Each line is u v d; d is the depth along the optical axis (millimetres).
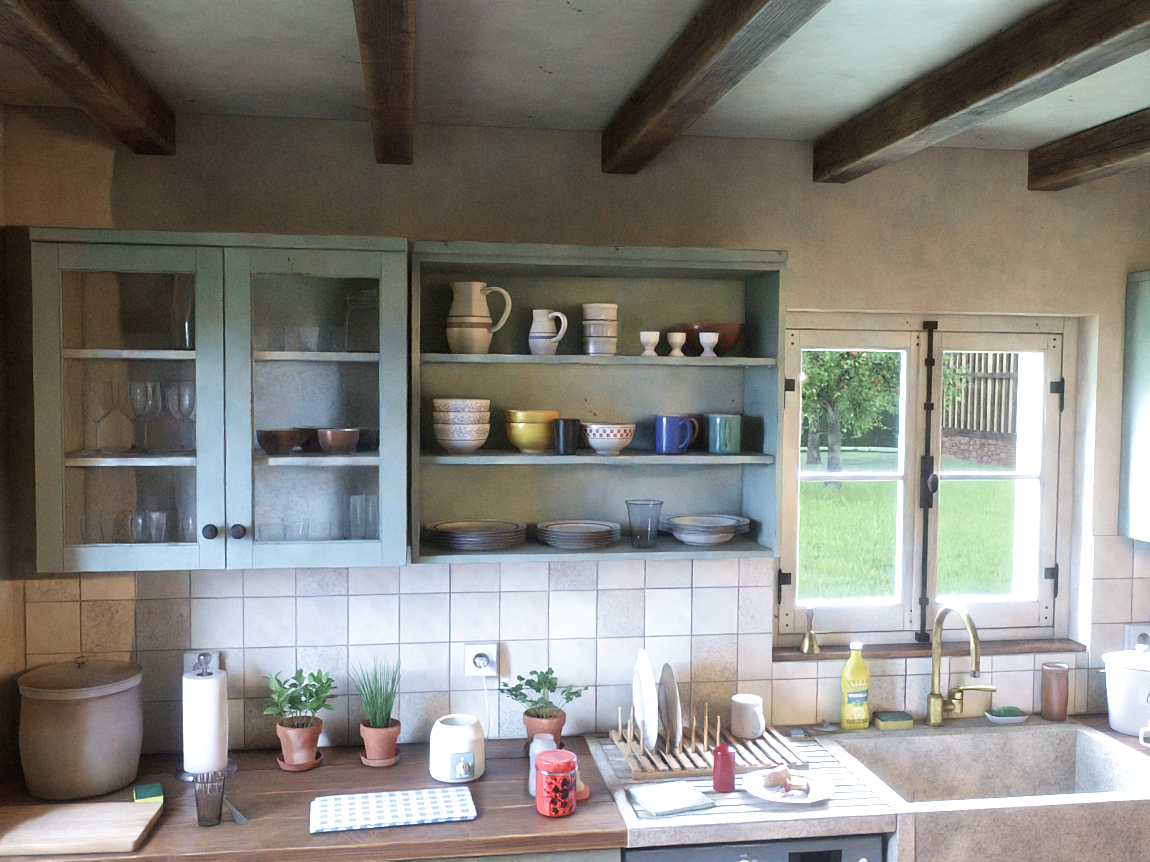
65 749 2434
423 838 2274
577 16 1954
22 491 2690
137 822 2288
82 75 1976
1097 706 3172
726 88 2020
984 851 2463
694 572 2961
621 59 2214
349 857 2242
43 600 2704
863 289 3002
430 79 2377
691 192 2912
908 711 3081
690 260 2624
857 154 2660
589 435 2670
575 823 2358
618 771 2669
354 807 2402
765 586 2996
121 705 2507
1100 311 3116
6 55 2226
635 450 2848
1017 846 2475
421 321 2800
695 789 2530
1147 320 3030
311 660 2814
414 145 2793
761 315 2797
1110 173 2795
